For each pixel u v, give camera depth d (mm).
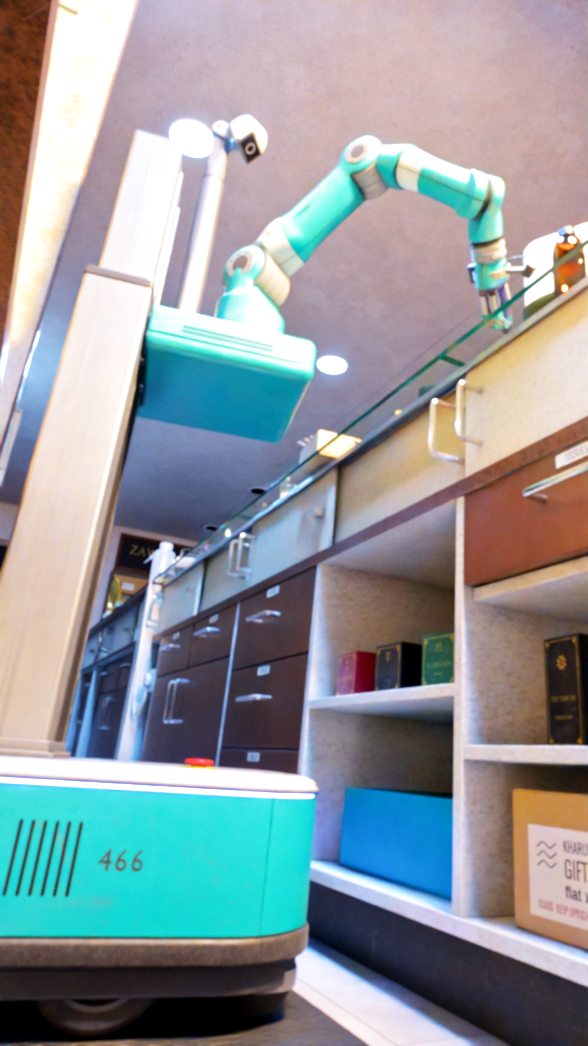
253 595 1779
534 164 2924
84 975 707
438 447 1204
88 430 998
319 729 1333
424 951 943
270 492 6676
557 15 2349
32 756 822
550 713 848
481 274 1203
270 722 1472
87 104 1359
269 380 1184
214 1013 802
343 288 3763
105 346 1053
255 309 1232
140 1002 720
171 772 799
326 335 4183
